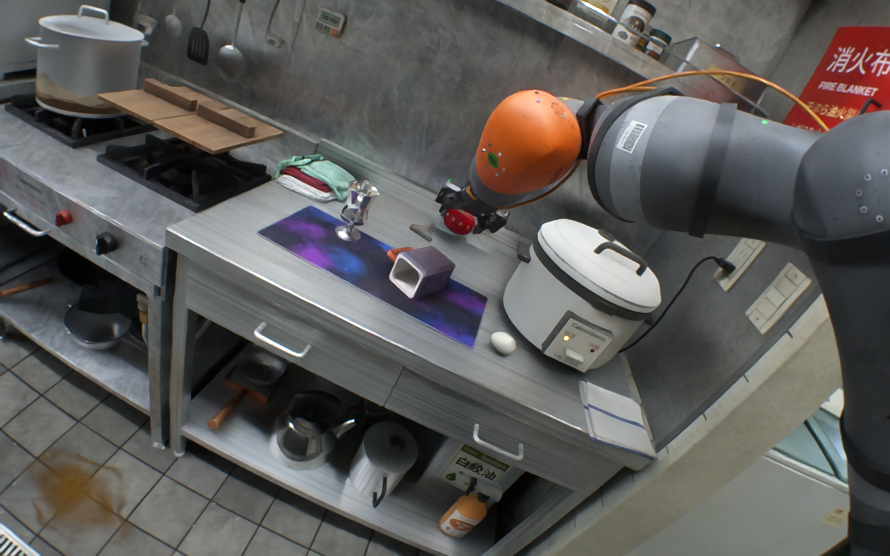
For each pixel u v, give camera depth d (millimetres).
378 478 992
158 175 825
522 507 1099
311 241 815
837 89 515
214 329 1277
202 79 1131
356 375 734
